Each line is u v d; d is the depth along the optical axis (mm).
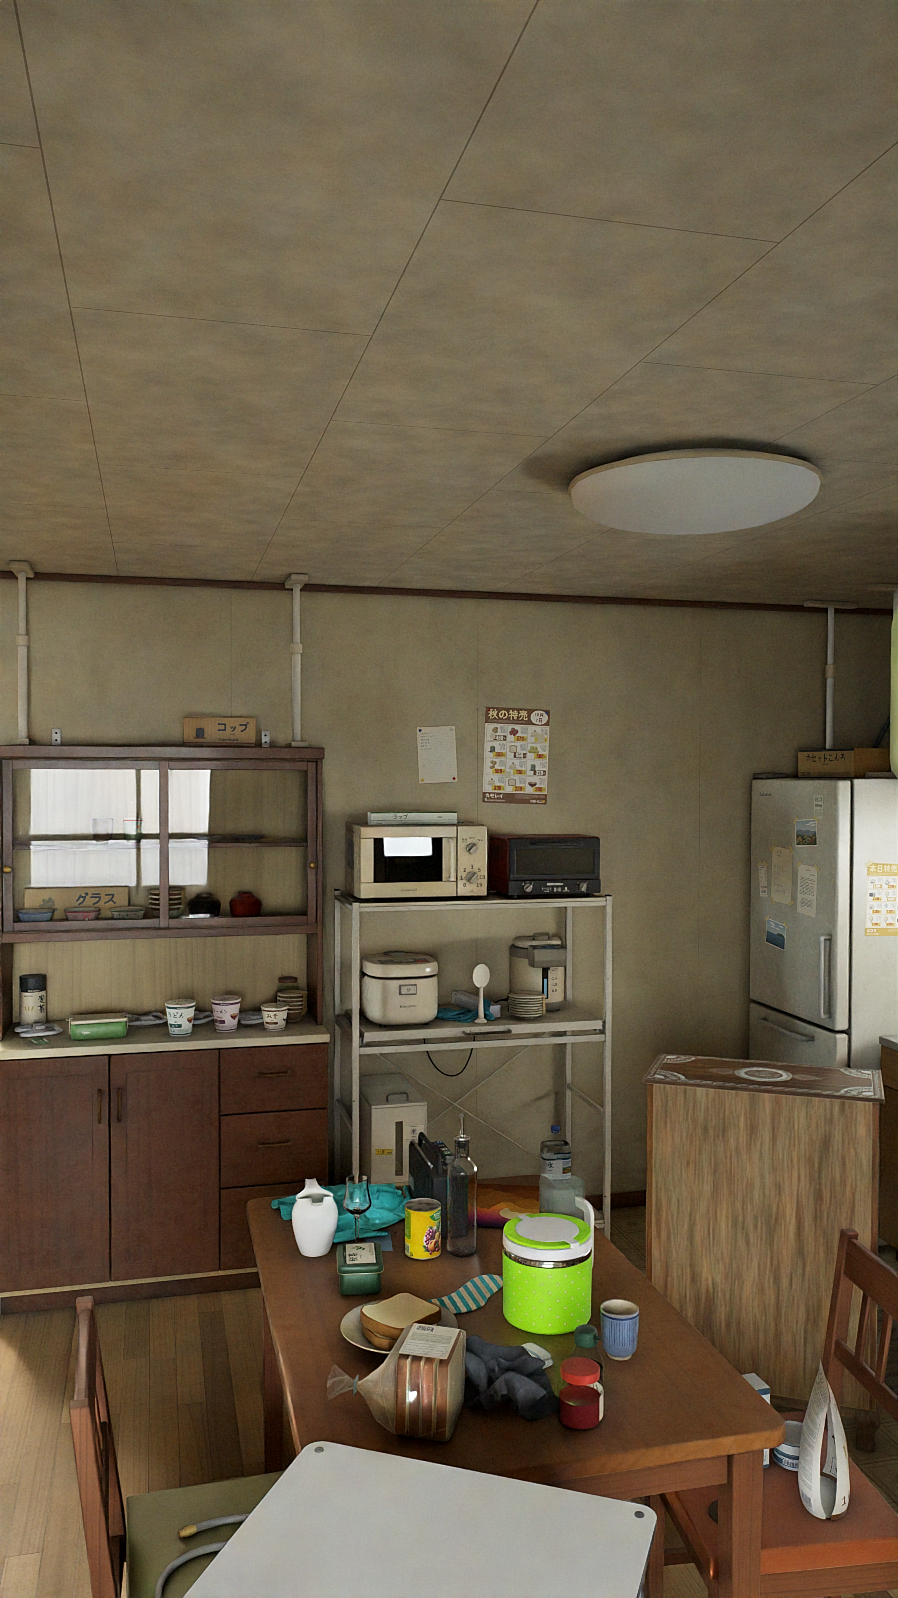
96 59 1141
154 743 4160
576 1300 2121
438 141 1286
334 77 1169
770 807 4551
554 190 1393
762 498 2541
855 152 1307
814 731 4806
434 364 1984
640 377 2046
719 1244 3074
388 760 4370
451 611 4416
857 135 1272
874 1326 2958
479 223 1477
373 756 4356
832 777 4373
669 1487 1820
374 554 3690
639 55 1132
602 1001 4604
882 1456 2948
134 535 3407
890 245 1535
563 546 3553
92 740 4108
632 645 4600
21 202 1426
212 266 1604
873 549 3587
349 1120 4042
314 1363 2009
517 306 1738
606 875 4596
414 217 1462
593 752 4570
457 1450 1751
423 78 1170
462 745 4439
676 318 1782
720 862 4716
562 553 3665
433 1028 3974
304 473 2703
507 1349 1967
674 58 1137
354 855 4037
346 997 4352
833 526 3259
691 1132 3091
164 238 1521
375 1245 2362
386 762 4369
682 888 4677
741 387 2097
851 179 1366
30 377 2054
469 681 4440
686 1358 2029
